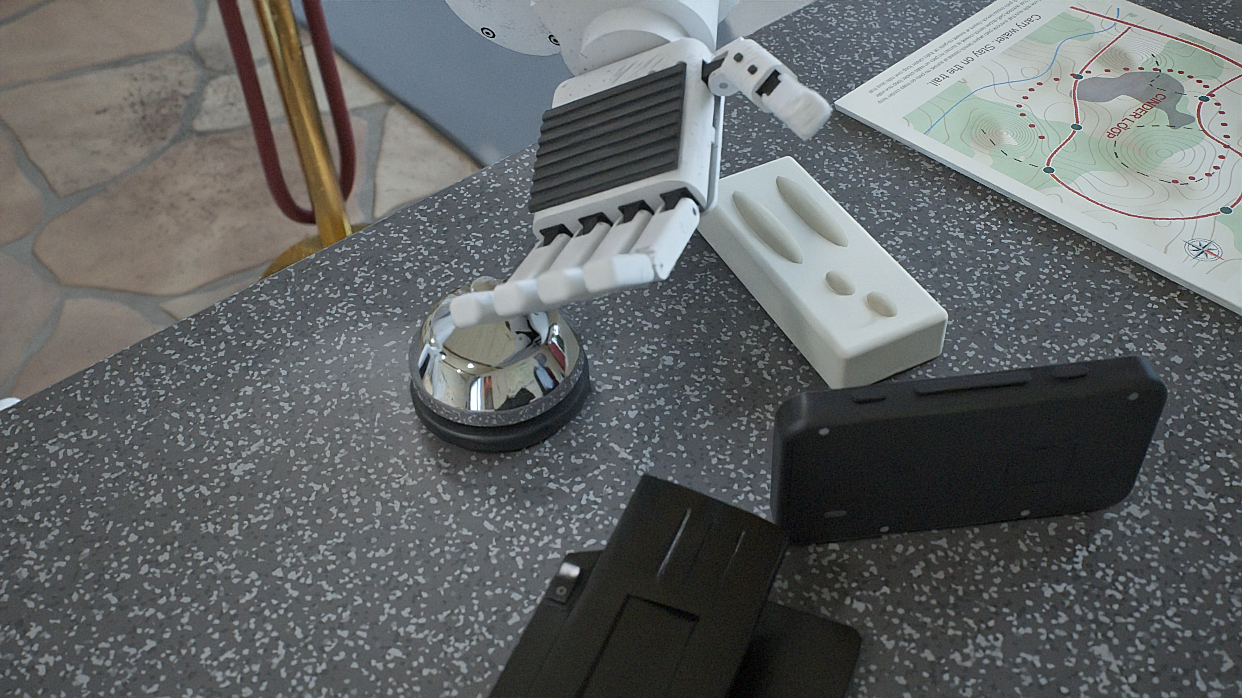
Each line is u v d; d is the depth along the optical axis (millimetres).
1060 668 481
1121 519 529
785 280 601
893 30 813
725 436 572
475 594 517
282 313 647
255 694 490
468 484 559
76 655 507
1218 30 792
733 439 571
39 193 2277
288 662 499
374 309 645
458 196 710
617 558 451
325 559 534
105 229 2191
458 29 2605
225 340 634
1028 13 808
